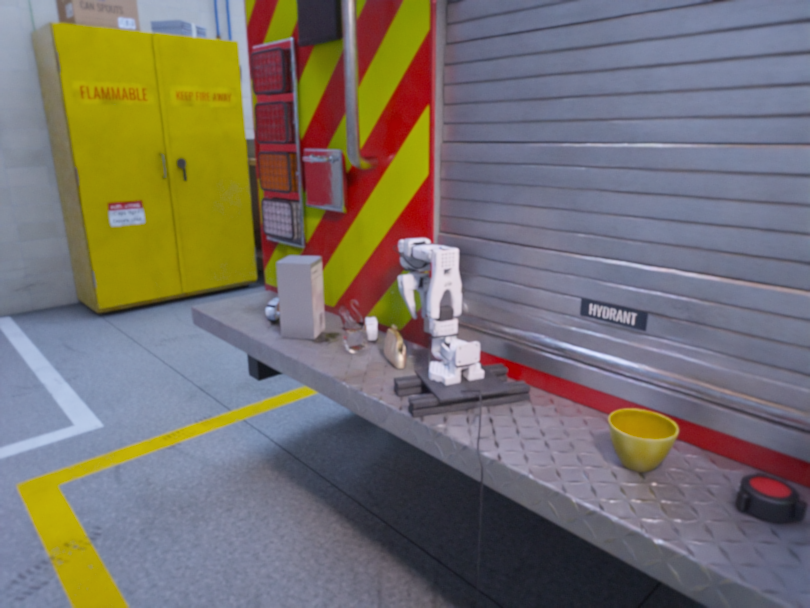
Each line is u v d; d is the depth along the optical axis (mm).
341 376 1263
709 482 871
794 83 800
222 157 3813
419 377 1172
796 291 837
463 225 1293
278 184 1725
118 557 1527
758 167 845
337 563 1498
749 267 880
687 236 938
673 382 934
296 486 1827
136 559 1519
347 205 1527
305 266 1433
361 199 1503
